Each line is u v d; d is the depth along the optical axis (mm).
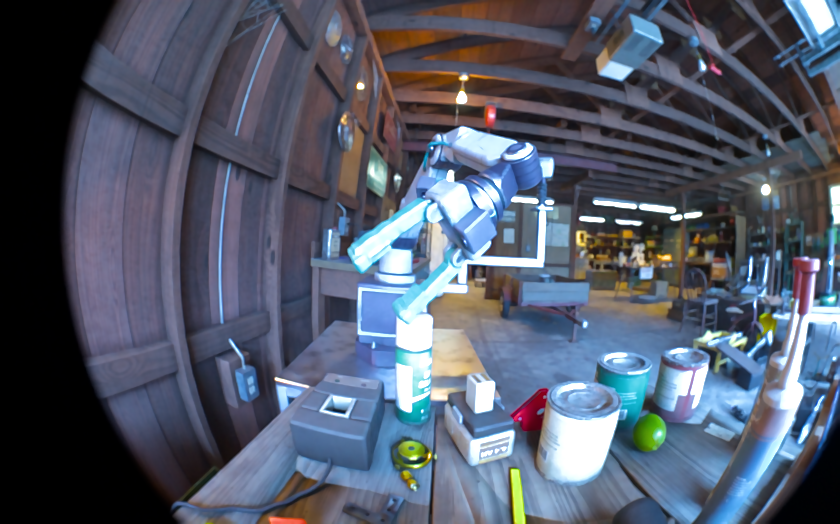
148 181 348
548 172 813
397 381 416
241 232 855
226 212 755
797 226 2903
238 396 614
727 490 63
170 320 390
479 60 3021
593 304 5100
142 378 188
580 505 204
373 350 646
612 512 175
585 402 306
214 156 659
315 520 137
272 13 772
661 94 4054
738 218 4729
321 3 1144
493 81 3602
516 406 1577
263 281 998
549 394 329
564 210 5749
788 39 1249
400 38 2251
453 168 549
